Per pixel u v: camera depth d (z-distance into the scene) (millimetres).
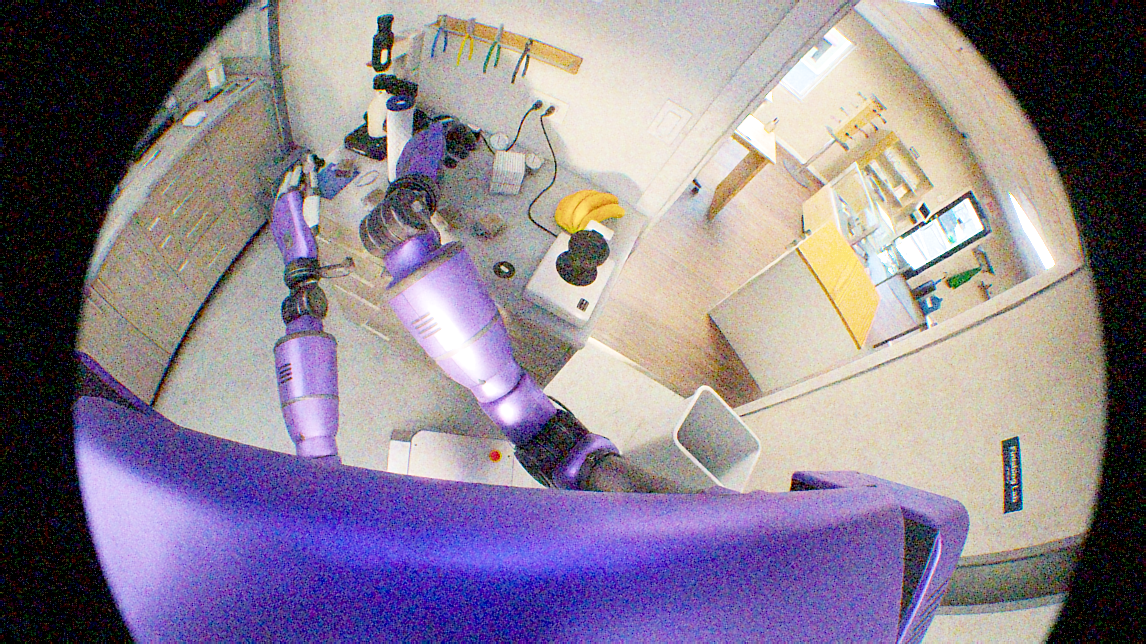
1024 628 213
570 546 85
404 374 1489
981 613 361
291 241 547
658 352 2000
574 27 543
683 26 476
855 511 130
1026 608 237
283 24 430
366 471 87
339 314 1432
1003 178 1379
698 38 492
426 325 475
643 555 90
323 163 587
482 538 78
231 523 53
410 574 68
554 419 633
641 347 1968
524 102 775
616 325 1948
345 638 56
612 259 904
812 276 1552
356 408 1372
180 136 440
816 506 126
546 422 622
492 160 860
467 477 1219
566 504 96
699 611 88
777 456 1427
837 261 1690
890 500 148
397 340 1315
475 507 85
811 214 2949
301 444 533
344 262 582
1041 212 818
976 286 3593
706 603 90
